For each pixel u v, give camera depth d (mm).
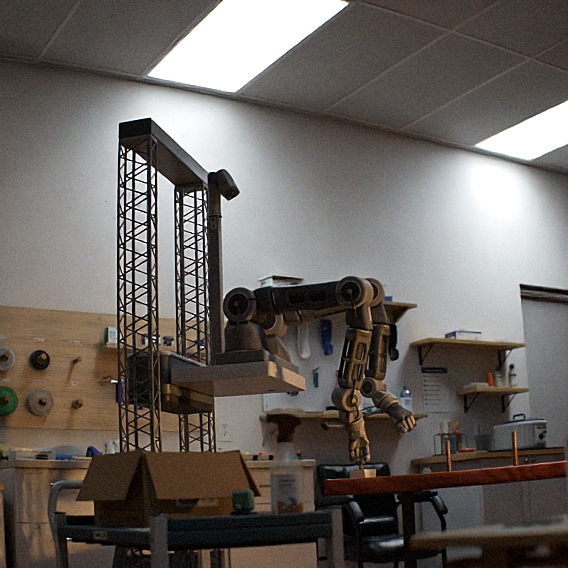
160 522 1595
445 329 5894
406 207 5937
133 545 1817
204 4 4307
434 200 6084
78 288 4646
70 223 4695
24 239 4541
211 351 3400
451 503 5247
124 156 3057
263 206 5352
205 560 2251
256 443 5001
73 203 4727
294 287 2864
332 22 4549
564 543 920
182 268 3438
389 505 5144
